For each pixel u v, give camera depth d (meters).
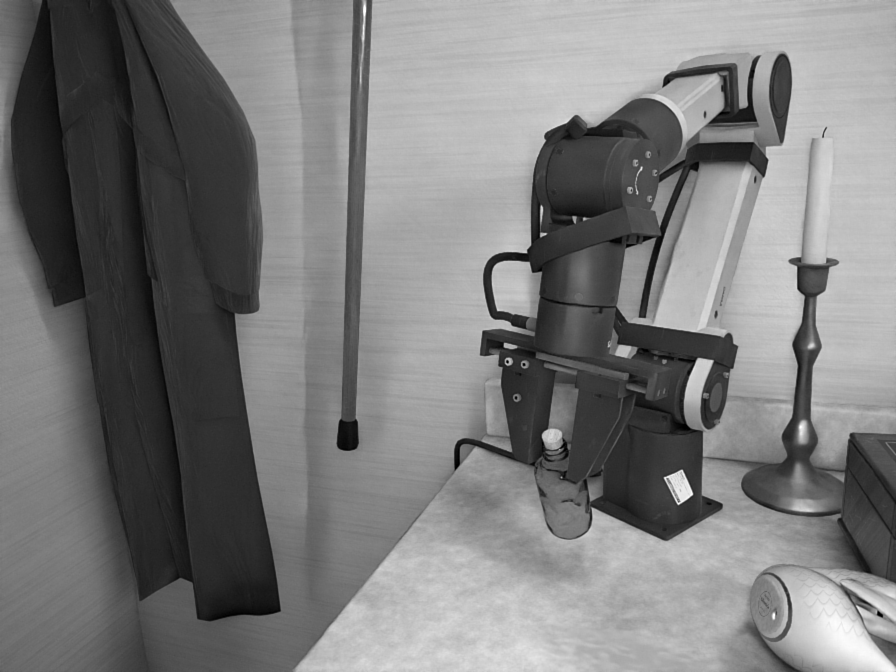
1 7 0.986
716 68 0.630
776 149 0.756
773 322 0.799
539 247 0.547
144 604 1.262
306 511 1.088
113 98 0.898
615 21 0.778
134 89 0.856
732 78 0.627
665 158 0.563
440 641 0.545
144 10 0.851
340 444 0.935
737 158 0.696
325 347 1.005
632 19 0.772
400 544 0.677
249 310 0.938
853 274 0.761
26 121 0.942
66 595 1.130
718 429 0.806
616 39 0.782
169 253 0.899
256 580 1.052
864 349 0.775
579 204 0.529
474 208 0.883
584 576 0.616
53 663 1.114
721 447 0.810
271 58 0.925
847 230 0.752
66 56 0.875
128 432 1.004
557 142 0.540
